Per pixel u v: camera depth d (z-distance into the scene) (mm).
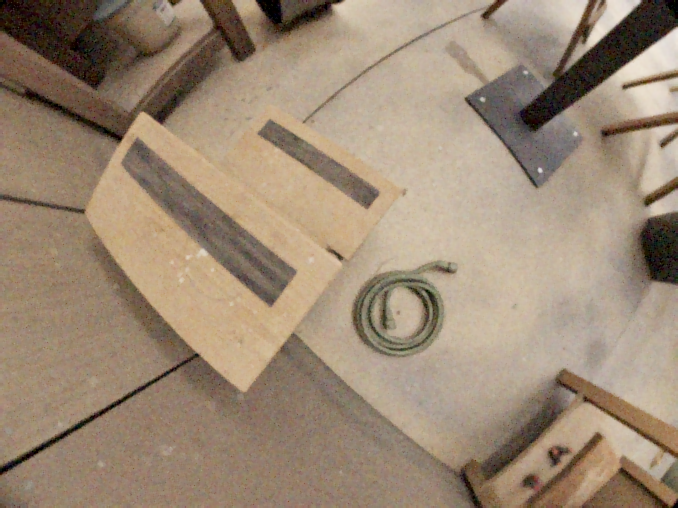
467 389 679
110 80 603
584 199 643
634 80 510
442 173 691
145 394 212
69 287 207
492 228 678
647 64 549
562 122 637
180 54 571
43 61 228
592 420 488
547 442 506
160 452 171
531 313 663
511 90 656
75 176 327
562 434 501
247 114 743
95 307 230
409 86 700
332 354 715
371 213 460
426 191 695
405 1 699
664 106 549
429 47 693
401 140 702
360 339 709
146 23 440
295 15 626
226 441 250
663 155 571
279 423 354
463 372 681
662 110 554
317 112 723
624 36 179
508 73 655
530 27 649
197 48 587
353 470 369
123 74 596
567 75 395
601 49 254
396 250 702
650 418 240
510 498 510
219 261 233
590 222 640
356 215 463
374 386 704
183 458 186
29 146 225
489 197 679
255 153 480
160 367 261
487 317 677
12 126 188
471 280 683
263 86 740
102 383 174
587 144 637
